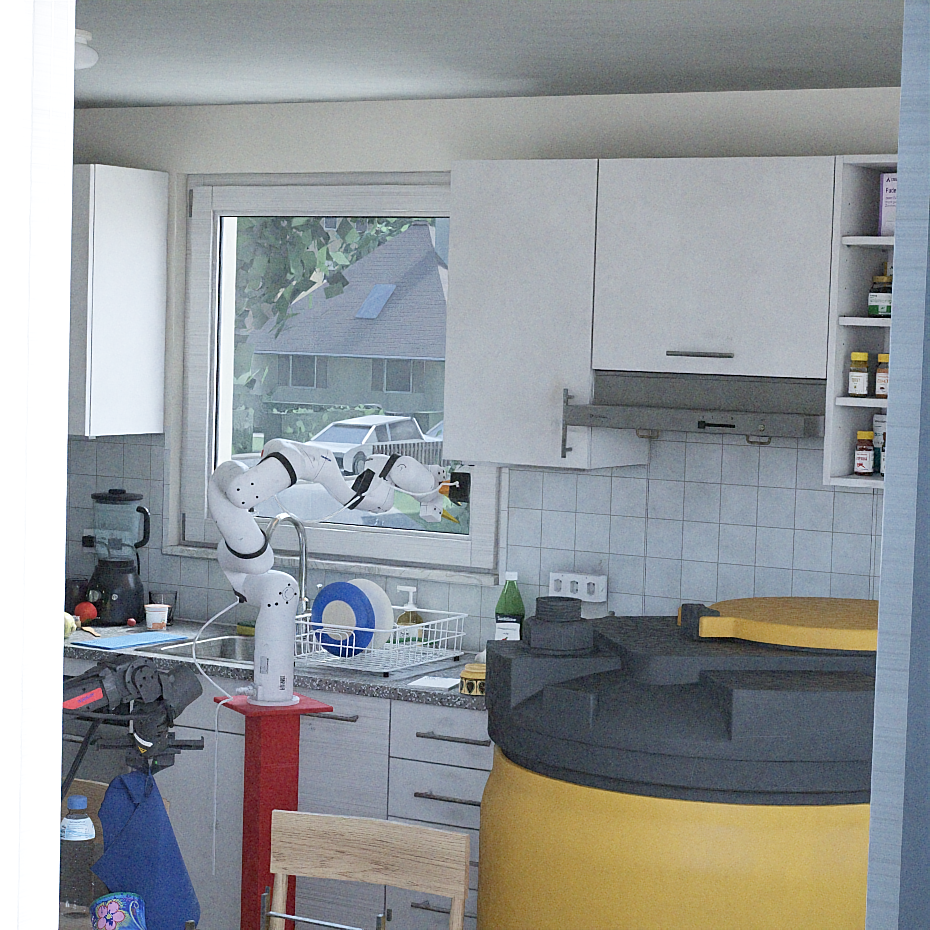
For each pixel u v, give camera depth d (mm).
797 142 5498
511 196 5493
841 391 5144
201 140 6393
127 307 6315
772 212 5155
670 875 3871
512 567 5937
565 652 4161
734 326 5214
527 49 4848
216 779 5729
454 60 5094
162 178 6419
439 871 4172
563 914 3985
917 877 1299
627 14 4256
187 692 3568
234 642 6177
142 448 6534
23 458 2009
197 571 6454
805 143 5488
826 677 3988
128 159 6526
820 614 4296
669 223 5285
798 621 4183
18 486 2005
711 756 3843
